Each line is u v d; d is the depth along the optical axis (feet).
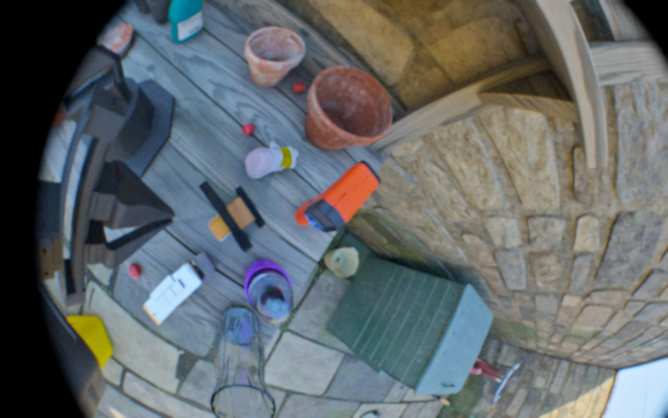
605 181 0.694
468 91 0.720
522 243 1.776
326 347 4.158
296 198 1.124
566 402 3.931
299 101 1.077
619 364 2.482
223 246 0.878
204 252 0.811
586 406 3.044
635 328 1.152
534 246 1.650
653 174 0.331
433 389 2.392
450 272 3.591
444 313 2.693
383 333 3.159
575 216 1.080
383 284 3.887
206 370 2.487
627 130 0.363
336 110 1.172
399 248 3.867
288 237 1.104
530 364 6.460
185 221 0.740
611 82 0.226
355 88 0.991
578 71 0.171
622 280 1.009
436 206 2.113
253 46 0.650
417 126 1.075
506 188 1.364
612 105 0.361
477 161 1.294
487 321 3.372
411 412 6.304
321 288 4.110
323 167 1.217
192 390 2.178
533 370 6.177
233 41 0.706
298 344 3.763
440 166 1.586
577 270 1.454
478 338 3.177
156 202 0.315
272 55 0.833
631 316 1.126
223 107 0.795
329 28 0.830
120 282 1.531
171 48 0.433
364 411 4.846
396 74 0.991
